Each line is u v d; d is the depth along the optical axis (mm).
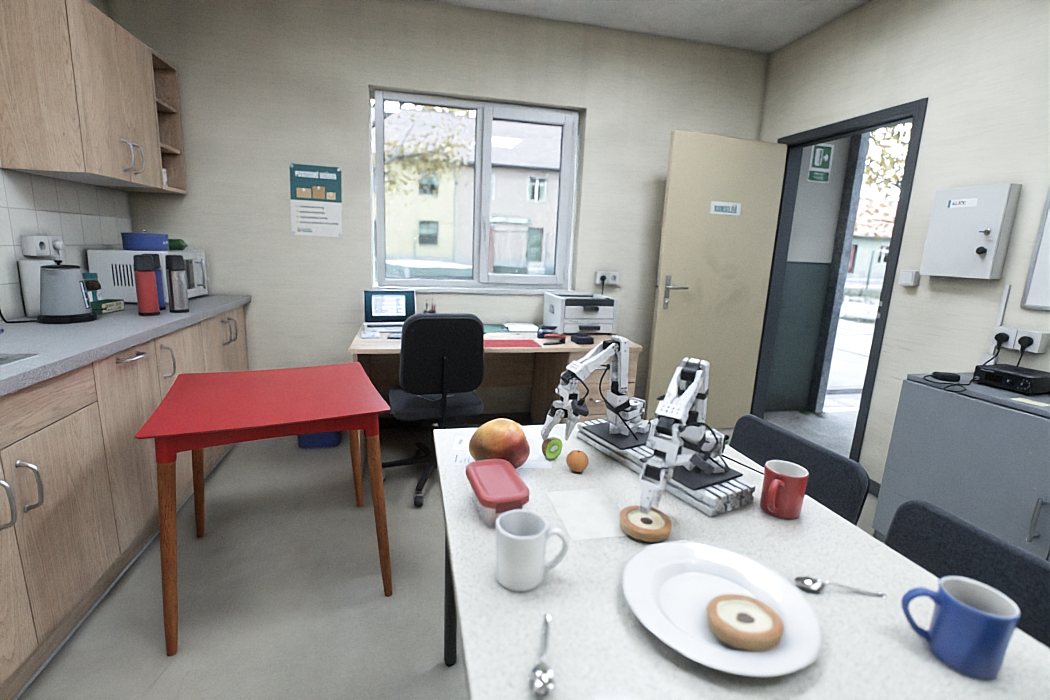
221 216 2839
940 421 1904
